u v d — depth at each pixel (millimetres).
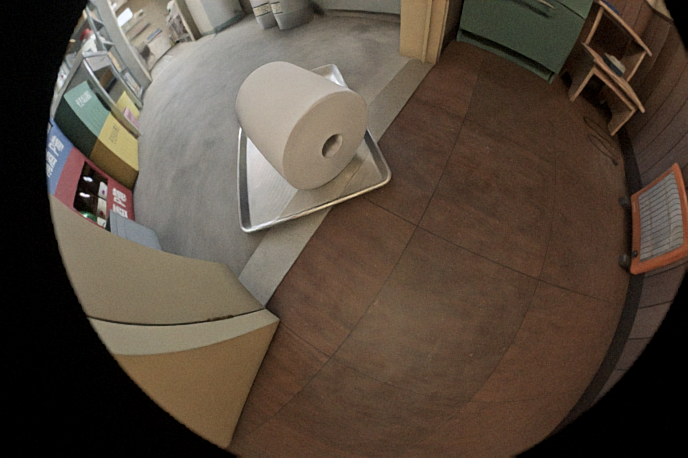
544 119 449
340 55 631
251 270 281
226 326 127
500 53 629
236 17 1470
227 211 346
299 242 314
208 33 1428
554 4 293
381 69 566
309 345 213
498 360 165
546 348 142
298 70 290
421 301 256
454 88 511
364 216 339
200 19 1219
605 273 181
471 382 147
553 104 489
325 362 195
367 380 175
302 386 156
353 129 327
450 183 364
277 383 150
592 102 523
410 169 384
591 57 316
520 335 185
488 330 208
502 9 449
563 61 430
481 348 190
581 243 252
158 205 344
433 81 528
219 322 125
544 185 343
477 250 293
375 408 131
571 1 232
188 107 590
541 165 370
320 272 288
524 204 326
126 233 155
